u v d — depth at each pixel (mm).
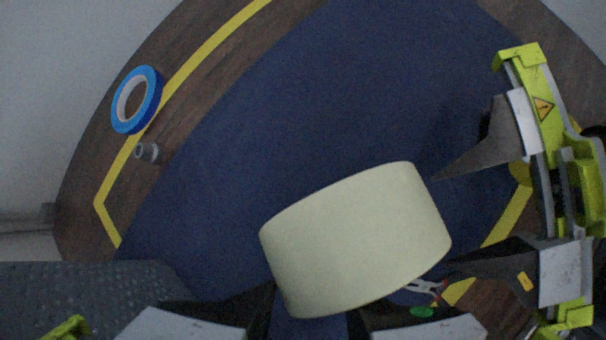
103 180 288
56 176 298
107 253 274
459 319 51
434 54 228
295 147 241
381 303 77
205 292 240
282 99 249
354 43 244
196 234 249
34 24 132
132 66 305
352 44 244
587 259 60
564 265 62
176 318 54
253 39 267
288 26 261
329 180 233
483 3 223
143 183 270
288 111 246
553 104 74
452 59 224
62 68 204
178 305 64
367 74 238
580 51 184
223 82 265
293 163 240
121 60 297
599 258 122
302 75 249
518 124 81
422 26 234
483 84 215
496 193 201
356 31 246
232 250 240
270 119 249
